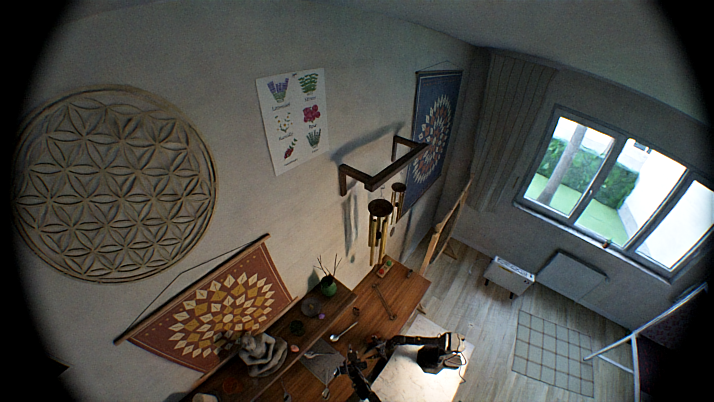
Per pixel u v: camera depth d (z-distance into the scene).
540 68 1.327
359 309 1.497
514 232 2.377
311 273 1.056
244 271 0.676
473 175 2.073
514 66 1.454
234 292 0.663
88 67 0.187
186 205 0.449
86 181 0.244
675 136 0.819
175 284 0.478
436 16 0.628
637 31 0.176
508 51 1.411
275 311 0.911
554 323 1.888
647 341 0.897
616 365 1.175
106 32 0.186
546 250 2.151
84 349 0.262
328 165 0.837
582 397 1.176
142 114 0.296
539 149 1.841
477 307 2.201
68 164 0.208
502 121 1.753
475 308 2.194
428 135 1.546
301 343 0.876
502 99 1.662
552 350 1.649
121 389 0.354
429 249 1.650
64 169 0.201
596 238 1.707
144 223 0.370
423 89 1.194
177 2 0.255
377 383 1.058
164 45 0.278
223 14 0.334
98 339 0.298
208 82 0.383
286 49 0.493
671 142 0.861
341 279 1.385
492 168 2.027
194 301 0.537
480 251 2.862
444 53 1.253
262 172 0.608
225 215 0.556
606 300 1.734
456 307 2.225
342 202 1.023
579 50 0.532
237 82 0.437
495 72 1.594
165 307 0.451
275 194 0.682
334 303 1.055
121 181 0.305
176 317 0.492
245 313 0.746
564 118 1.529
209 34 0.335
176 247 0.450
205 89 0.385
